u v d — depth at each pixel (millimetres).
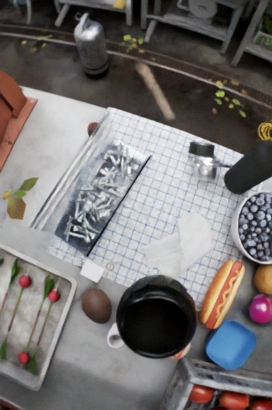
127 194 549
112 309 507
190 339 363
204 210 543
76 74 1617
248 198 494
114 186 524
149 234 533
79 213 523
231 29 1393
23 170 564
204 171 506
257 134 1537
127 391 470
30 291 510
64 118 589
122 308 380
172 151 568
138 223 537
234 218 474
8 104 569
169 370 481
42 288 512
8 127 580
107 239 530
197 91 1593
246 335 482
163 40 1682
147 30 1592
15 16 1762
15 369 468
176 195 549
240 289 515
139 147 569
